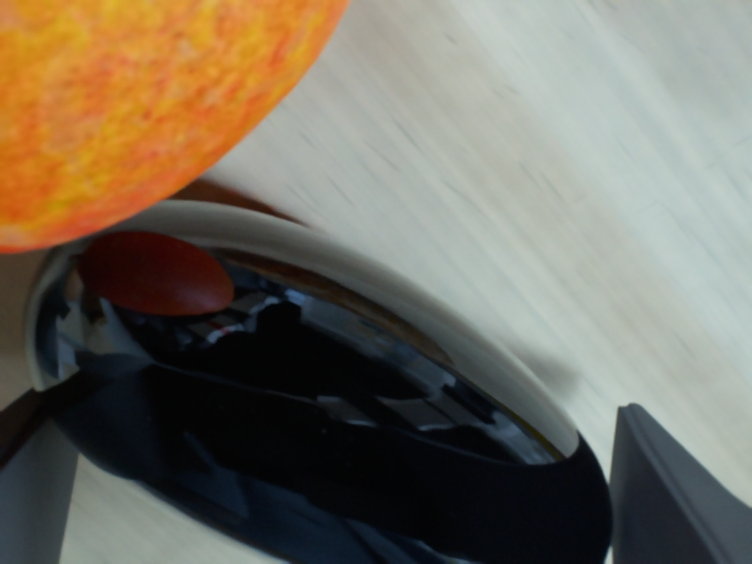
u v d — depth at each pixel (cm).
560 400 17.2
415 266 16.1
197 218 13.9
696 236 15.9
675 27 14.5
